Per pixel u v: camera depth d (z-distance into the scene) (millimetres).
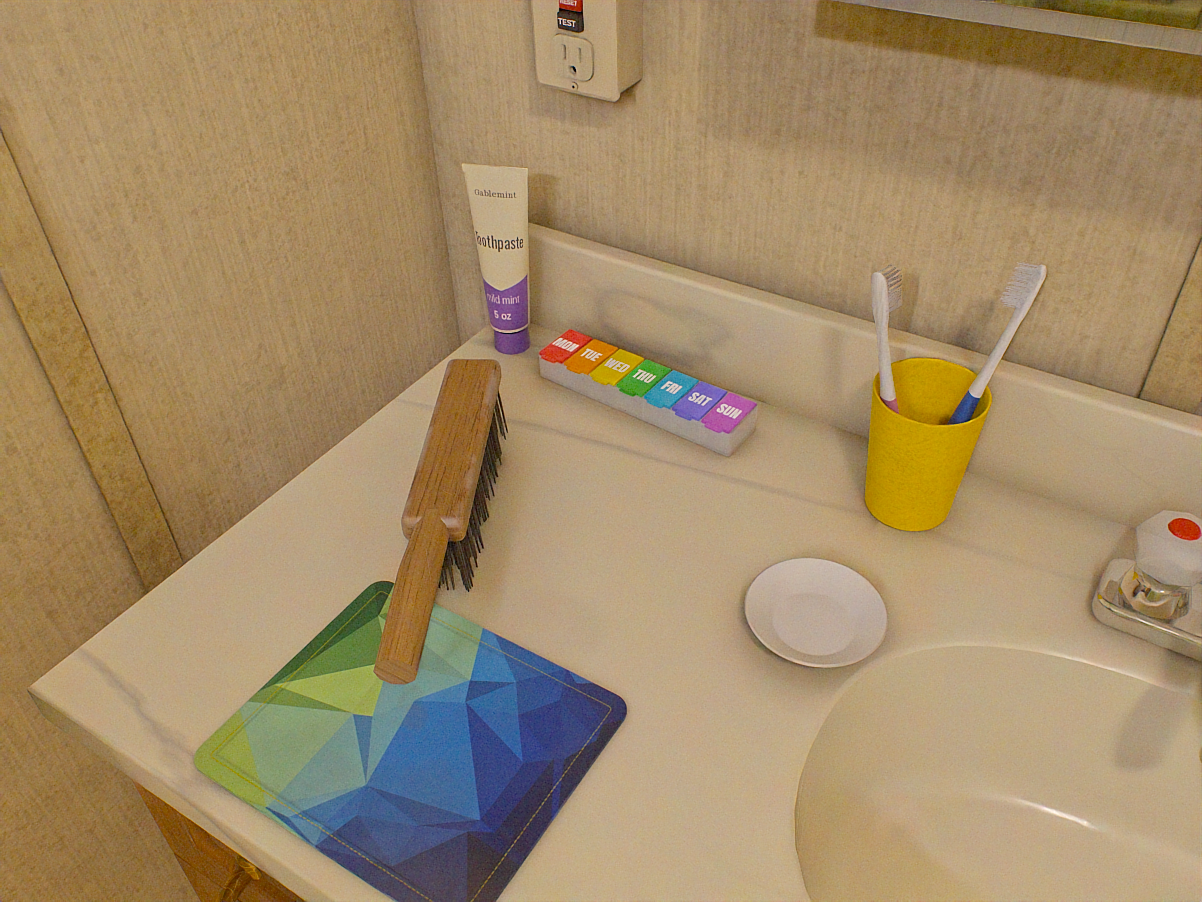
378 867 533
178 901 956
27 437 667
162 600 682
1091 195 631
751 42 693
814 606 655
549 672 624
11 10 574
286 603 677
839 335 751
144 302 708
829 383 780
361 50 799
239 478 840
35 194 619
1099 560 688
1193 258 616
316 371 875
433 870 531
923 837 678
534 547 710
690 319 819
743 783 568
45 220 629
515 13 782
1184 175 597
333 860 540
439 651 639
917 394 712
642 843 543
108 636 660
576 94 793
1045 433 705
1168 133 589
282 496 756
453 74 849
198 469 799
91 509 728
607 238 858
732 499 741
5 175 594
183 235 717
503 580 687
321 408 896
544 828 547
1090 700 643
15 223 608
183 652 648
